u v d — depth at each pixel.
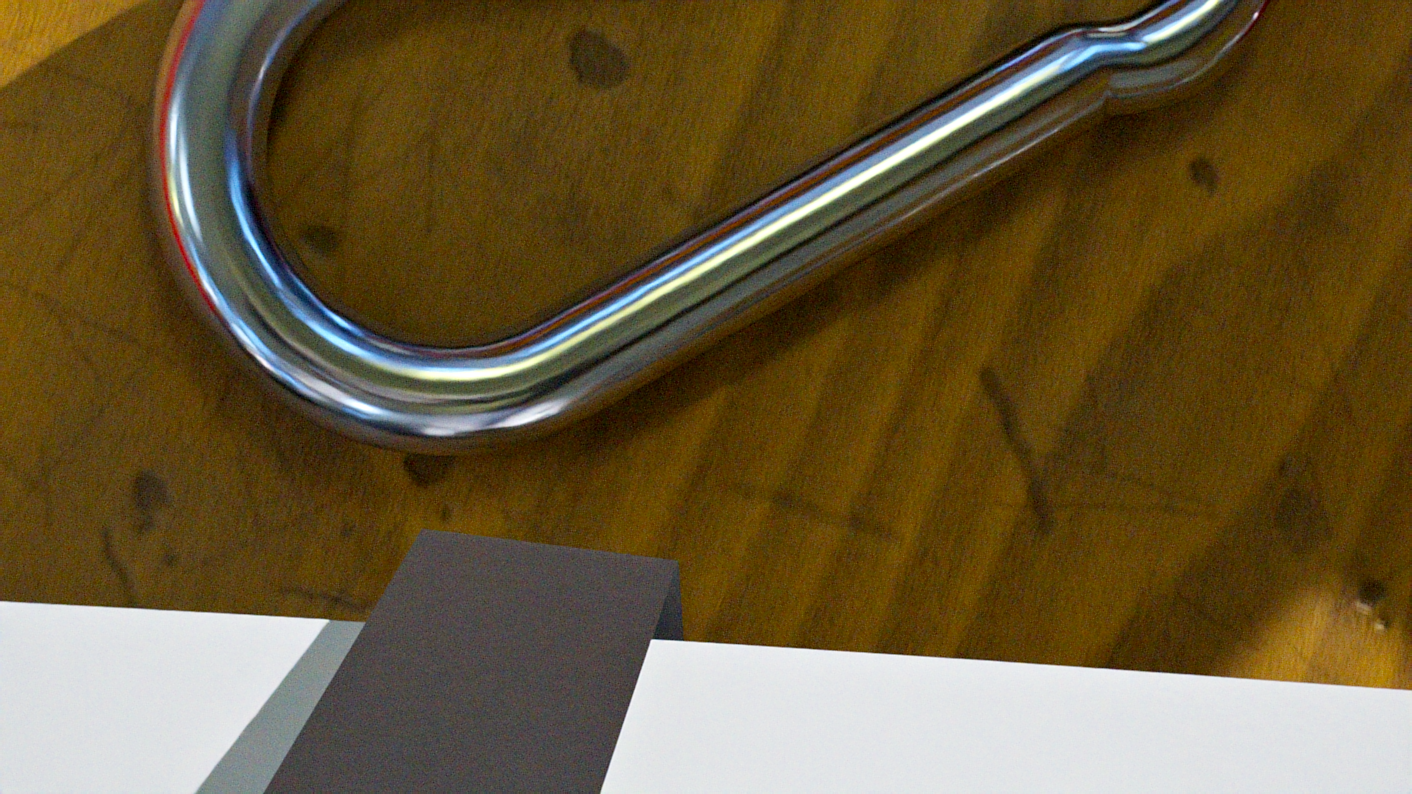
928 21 0.232
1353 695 0.050
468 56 0.225
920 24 0.232
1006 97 0.223
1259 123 0.237
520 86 0.225
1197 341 0.234
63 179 0.218
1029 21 0.234
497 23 0.225
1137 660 0.231
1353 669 0.234
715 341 0.220
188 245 0.211
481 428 0.214
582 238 0.225
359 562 0.219
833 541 0.227
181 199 0.210
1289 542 0.234
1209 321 0.235
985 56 0.233
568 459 0.223
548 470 0.223
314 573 0.219
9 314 0.216
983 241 0.231
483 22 0.225
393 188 0.223
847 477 0.227
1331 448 0.235
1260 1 0.229
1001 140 0.223
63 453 0.216
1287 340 0.236
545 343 0.214
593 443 0.224
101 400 0.217
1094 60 0.225
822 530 0.227
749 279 0.218
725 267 0.217
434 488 0.221
